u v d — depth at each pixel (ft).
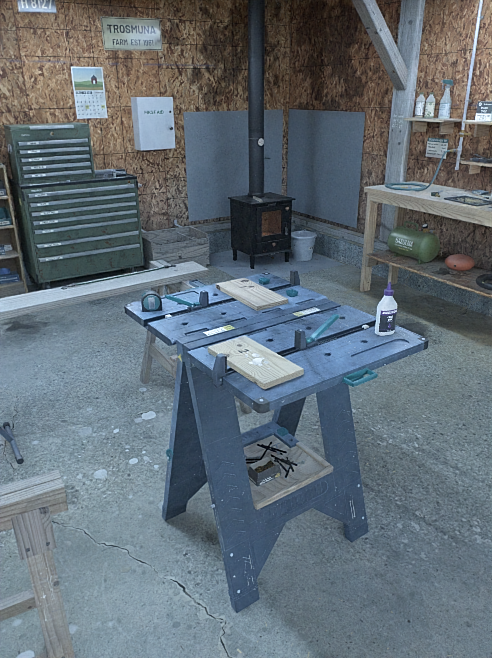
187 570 6.629
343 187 17.953
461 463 8.488
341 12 16.471
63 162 14.783
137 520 7.406
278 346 5.502
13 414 9.855
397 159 15.633
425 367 11.419
